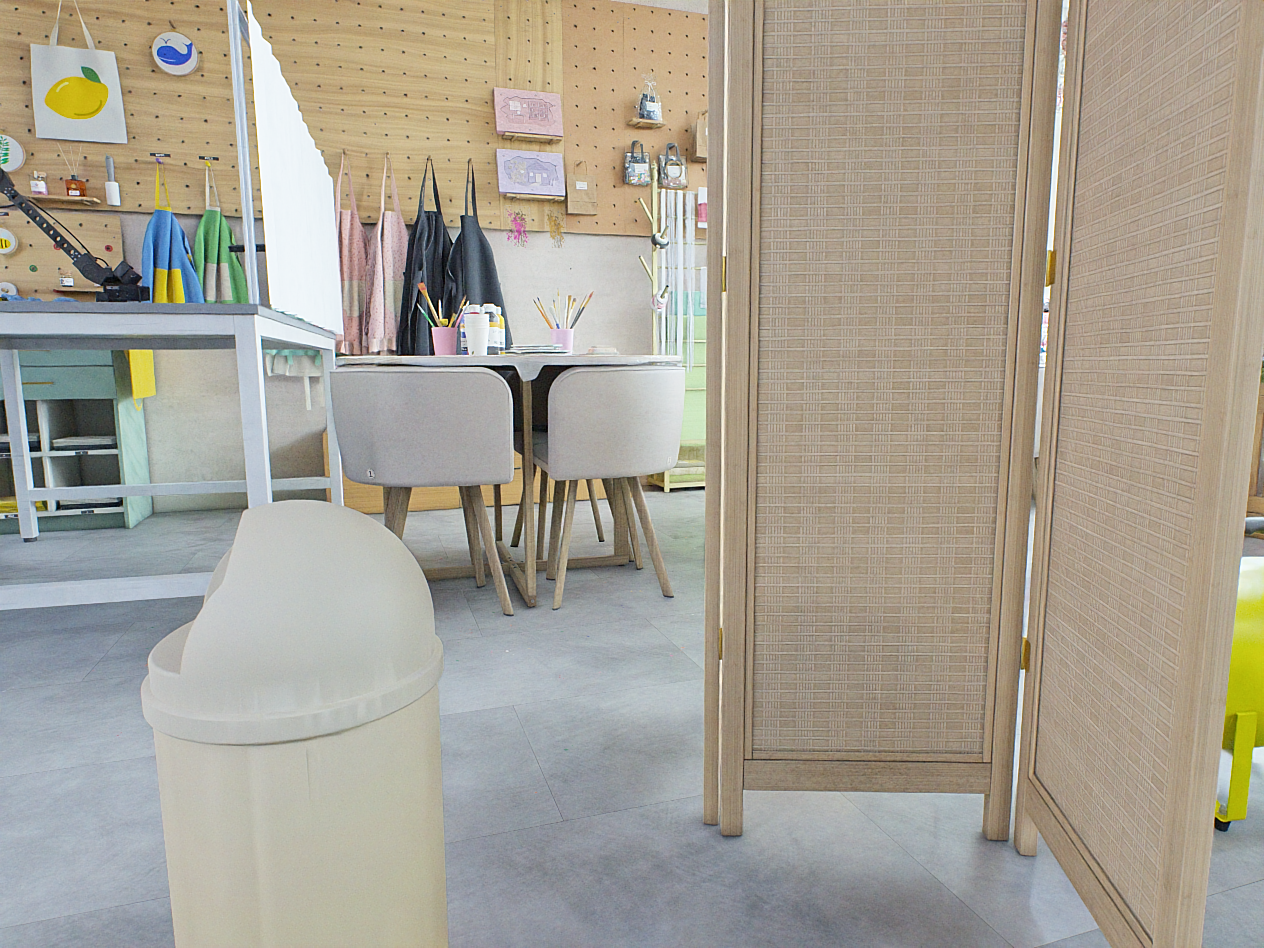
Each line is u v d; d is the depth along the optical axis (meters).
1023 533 1.146
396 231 4.132
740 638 1.186
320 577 0.597
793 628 1.188
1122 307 0.897
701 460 4.957
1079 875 0.973
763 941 1.006
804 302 1.121
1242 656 1.188
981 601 1.171
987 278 1.106
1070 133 1.034
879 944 1.000
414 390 2.097
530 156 4.312
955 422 1.136
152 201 3.820
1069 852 1.004
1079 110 1.017
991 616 1.170
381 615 0.617
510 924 1.040
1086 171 0.997
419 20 4.086
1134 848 0.853
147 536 3.461
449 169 4.227
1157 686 0.810
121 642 2.122
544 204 4.409
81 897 1.099
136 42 3.717
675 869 1.151
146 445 3.968
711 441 1.176
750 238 1.105
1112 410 0.918
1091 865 0.946
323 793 0.594
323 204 3.053
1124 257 0.893
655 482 4.693
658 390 2.335
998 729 1.190
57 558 3.069
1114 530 0.909
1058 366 1.067
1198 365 0.744
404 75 4.133
